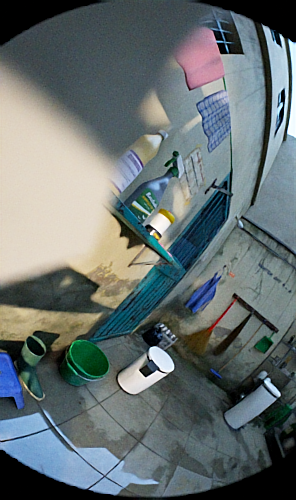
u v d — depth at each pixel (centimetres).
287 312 163.7
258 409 69.6
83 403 54.1
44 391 44.6
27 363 42.3
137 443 38.5
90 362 83.7
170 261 64.7
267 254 210.6
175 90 35.1
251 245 227.7
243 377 153.7
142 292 125.0
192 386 138.3
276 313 172.7
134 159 34.3
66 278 55.6
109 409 60.1
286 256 193.4
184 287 222.2
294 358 124.4
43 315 55.6
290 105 154.6
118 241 65.7
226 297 218.3
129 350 145.4
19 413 20.6
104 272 70.8
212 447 40.1
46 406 36.2
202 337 204.1
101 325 105.1
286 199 240.2
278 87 78.0
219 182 102.5
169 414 77.7
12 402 23.4
